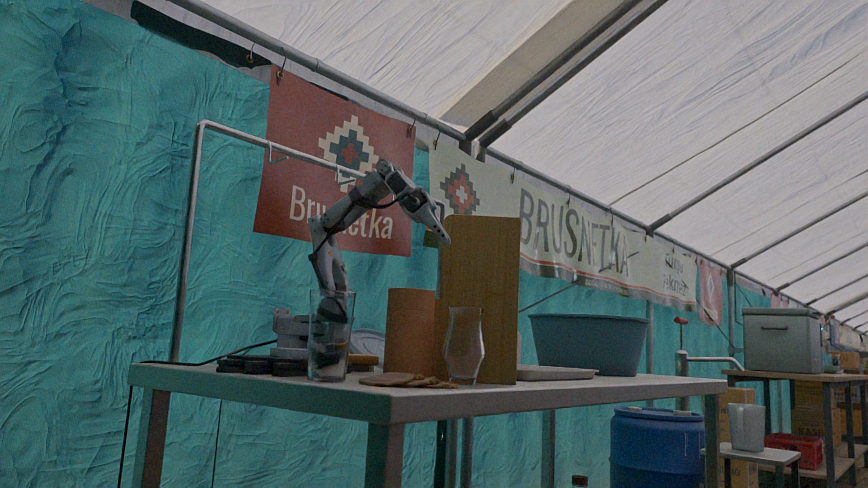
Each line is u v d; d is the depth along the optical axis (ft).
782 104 10.361
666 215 13.189
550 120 8.720
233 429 5.562
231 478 5.505
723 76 9.040
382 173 3.508
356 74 6.641
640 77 8.485
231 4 5.414
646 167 10.802
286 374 3.223
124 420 4.774
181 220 5.239
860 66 10.546
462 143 8.123
